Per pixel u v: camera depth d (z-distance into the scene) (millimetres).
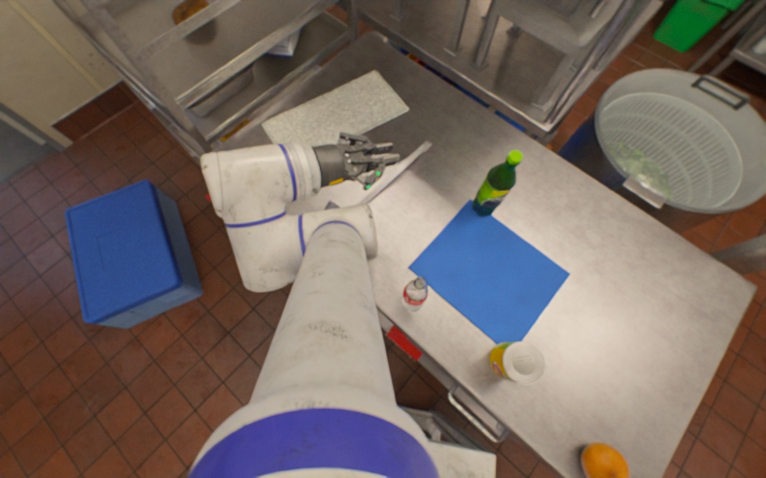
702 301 768
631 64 2246
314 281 284
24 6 1497
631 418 681
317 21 1181
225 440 123
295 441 112
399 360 1568
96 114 1984
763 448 1450
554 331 742
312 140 916
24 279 1695
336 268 311
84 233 1532
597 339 736
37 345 1584
